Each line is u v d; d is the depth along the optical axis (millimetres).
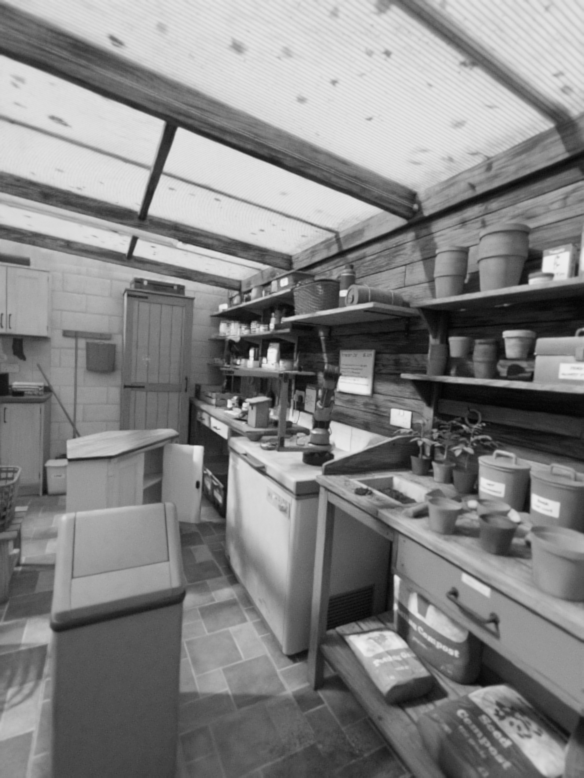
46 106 1583
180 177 2052
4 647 1690
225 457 4225
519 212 1468
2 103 1598
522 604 816
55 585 1040
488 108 1303
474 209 1646
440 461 1617
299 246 2914
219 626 1910
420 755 1133
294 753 1308
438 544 997
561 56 1077
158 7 1077
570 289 1184
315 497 1687
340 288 2124
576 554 748
